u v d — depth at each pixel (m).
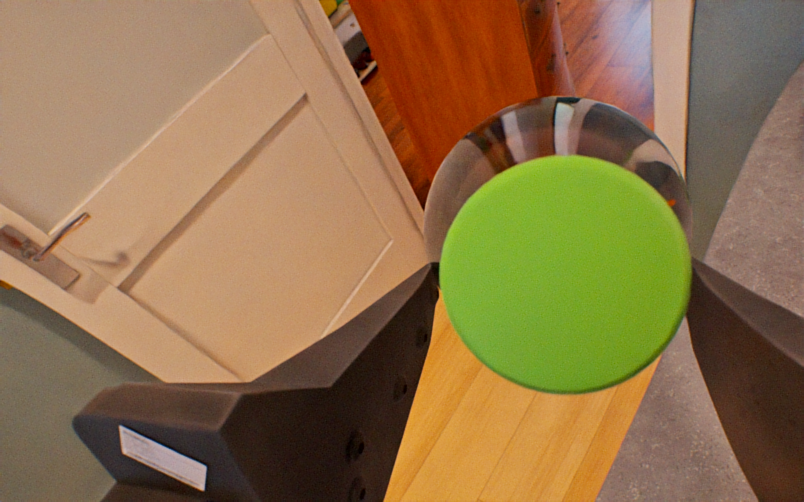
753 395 0.081
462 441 1.365
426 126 1.696
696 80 0.736
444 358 1.565
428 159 1.815
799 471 0.074
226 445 0.058
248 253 1.251
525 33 1.361
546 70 1.524
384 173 1.632
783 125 0.510
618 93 2.076
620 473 0.363
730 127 0.760
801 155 0.478
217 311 1.217
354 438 0.088
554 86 1.617
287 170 1.289
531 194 0.053
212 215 1.151
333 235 1.470
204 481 0.065
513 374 0.057
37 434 1.081
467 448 1.346
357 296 1.596
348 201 1.488
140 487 0.073
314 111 1.316
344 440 0.086
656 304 0.051
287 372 0.087
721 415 0.093
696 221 0.951
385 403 0.101
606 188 0.051
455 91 1.556
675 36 0.692
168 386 0.065
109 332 1.008
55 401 1.088
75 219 0.866
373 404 0.096
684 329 0.413
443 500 1.281
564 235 0.053
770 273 0.413
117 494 0.072
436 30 1.410
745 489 0.328
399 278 1.756
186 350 1.159
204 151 1.088
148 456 0.065
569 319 0.054
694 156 0.841
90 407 0.065
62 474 1.143
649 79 2.053
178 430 0.059
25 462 1.084
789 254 0.418
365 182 1.509
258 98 1.164
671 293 0.050
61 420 1.108
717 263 0.439
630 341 0.052
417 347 0.115
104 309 0.991
